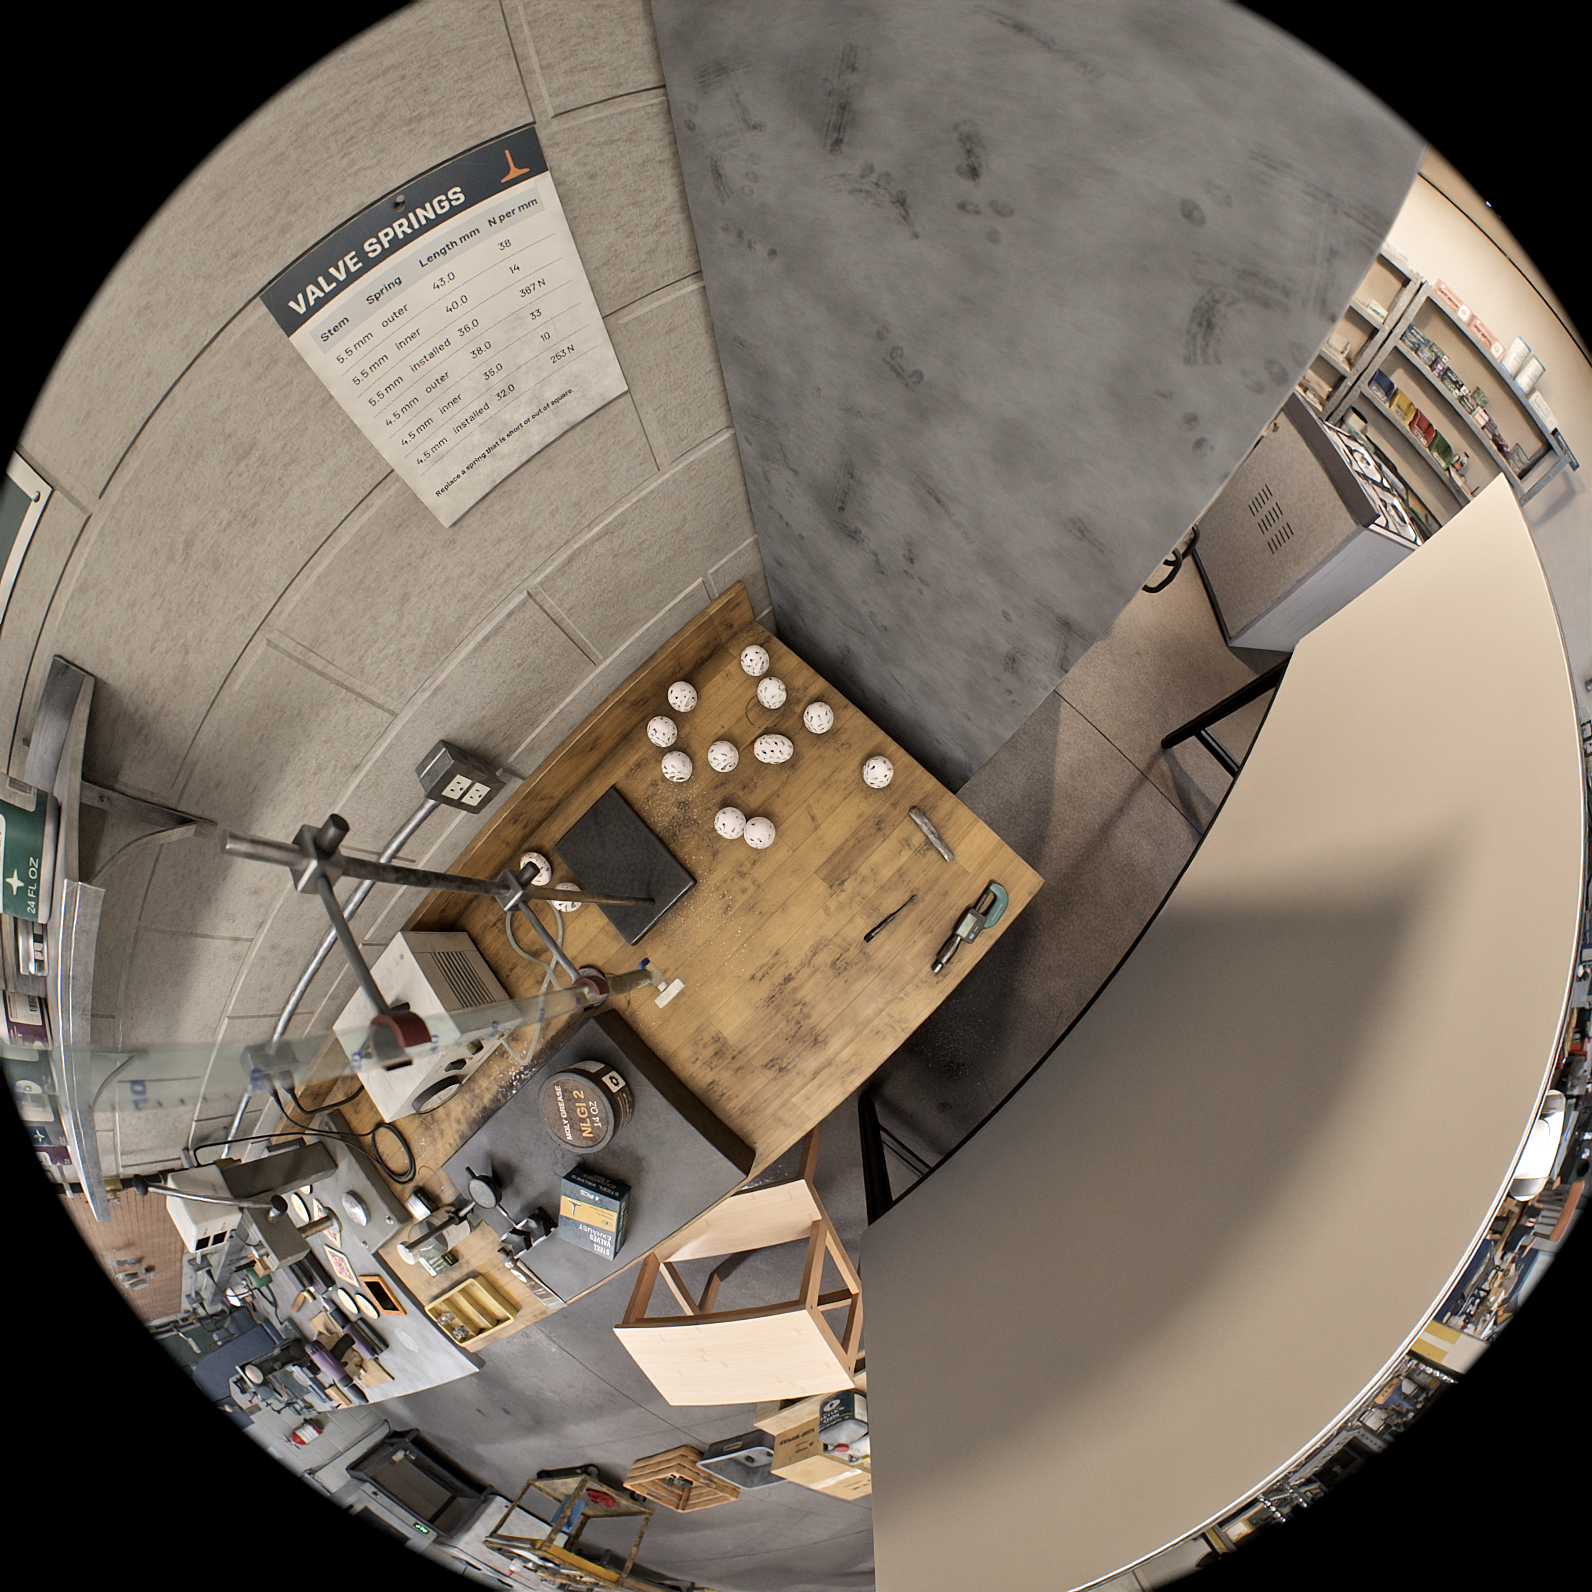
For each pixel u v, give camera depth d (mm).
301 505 218
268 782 320
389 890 577
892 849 731
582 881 711
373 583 322
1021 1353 261
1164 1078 479
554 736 696
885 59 80
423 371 226
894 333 269
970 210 157
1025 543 350
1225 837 775
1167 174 78
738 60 97
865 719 784
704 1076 652
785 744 737
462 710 515
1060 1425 152
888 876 722
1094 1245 338
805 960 694
